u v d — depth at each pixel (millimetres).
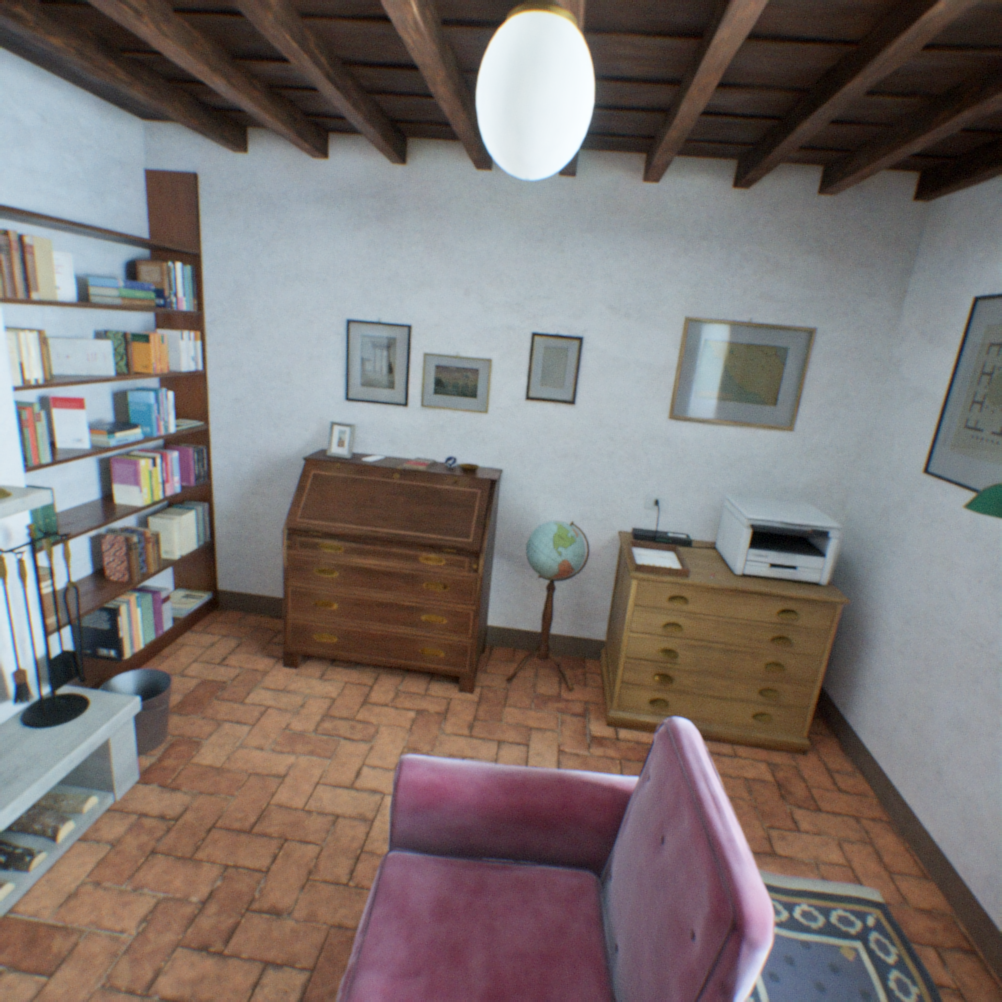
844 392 2919
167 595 3137
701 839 1164
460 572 2855
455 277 2971
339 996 1272
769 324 2856
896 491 2676
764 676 2721
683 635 2711
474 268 2950
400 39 1803
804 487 3063
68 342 2500
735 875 1055
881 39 1440
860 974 1804
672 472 3115
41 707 1974
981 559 2110
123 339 2705
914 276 2730
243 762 2425
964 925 1994
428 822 1604
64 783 2182
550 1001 1259
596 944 1397
